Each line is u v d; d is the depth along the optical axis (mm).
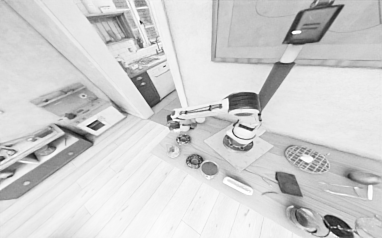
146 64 1879
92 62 1169
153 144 1663
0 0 1008
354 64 335
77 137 1601
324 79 412
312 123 580
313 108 515
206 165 505
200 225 966
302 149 637
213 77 634
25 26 1154
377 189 485
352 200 470
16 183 1280
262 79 516
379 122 441
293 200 494
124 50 1979
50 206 1232
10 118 1318
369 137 504
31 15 1008
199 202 1084
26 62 1247
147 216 1058
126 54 2032
